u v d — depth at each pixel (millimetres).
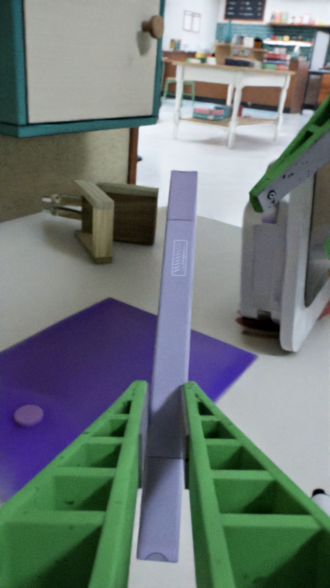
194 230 185
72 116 541
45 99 503
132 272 531
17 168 662
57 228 642
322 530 74
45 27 475
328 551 72
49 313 434
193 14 10766
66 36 499
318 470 289
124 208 588
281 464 291
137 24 582
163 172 3516
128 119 625
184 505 258
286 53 10977
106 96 576
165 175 3430
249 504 90
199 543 79
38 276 502
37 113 500
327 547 72
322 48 9139
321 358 403
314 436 316
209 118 4921
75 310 443
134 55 595
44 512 77
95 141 773
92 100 559
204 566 69
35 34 468
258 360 392
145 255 580
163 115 7097
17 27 449
